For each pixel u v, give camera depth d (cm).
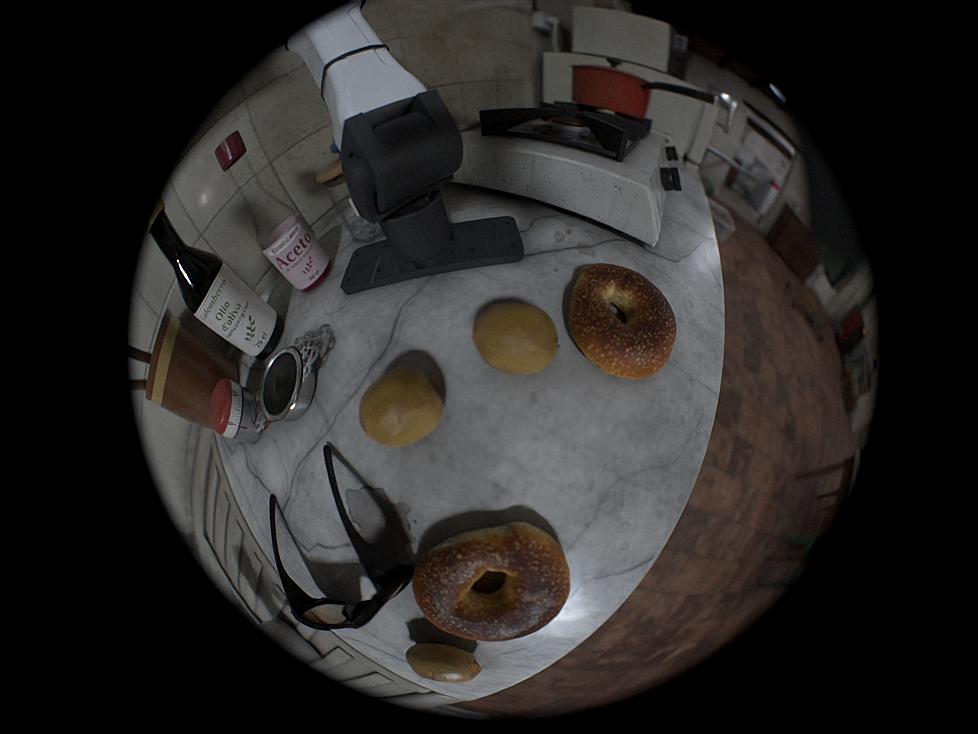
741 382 95.4
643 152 21.5
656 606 44.3
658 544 9.9
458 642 6.6
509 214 25.3
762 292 127.6
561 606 7.3
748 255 151.6
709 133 27.8
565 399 15.5
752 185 209.4
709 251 22.6
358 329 19.0
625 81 18.0
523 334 13.1
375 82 6.0
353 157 9.2
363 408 11.5
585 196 20.3
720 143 136.3
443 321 18.8
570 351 17.1
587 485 12.8
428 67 20.6
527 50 28.9
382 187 10.4
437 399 13.2
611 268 17.7
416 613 8.1
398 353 17.7
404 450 14.3
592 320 15.1
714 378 15.1
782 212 121.9
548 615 6.8
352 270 21.3
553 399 15.6
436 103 9.0
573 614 8.0
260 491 11.3
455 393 16.1
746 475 69.4
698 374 15.4
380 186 10.2
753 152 147.9
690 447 12.9
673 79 19.4
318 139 18.0
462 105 34.7
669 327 14.2
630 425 14.3
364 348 18.1
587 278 17.6
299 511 11.3
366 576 9.4
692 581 46.6
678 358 16.2
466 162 23.7
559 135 21.8
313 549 9.7
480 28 15.7
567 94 43.6
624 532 10.9
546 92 45.8
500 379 16.4
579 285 17.3
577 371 16.4
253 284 21.7
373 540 11.1
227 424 9.7
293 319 20.5
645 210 17.4
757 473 67.2
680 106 26.7
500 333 13.2
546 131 22.8
